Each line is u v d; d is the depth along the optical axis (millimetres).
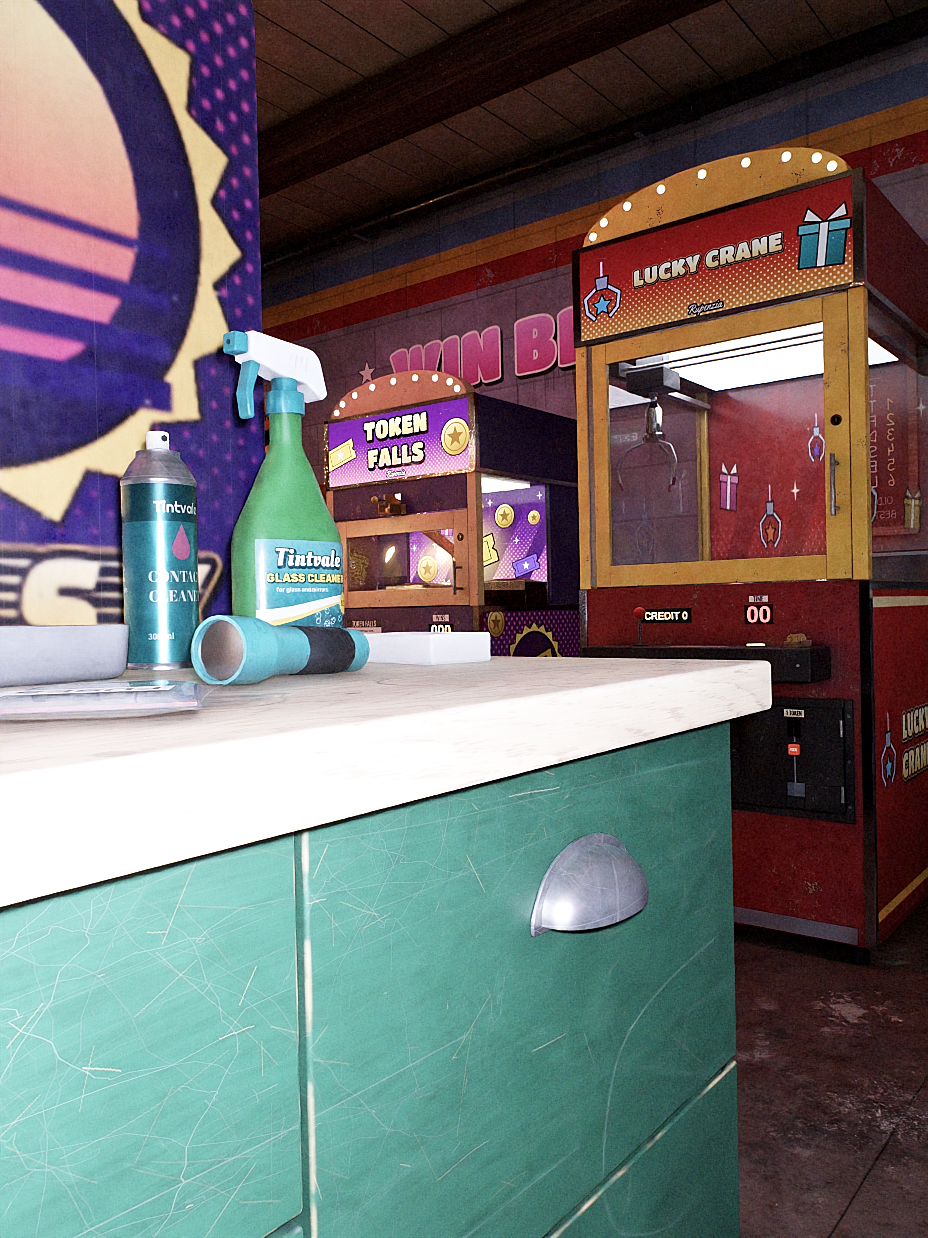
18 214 854
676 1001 598
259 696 459
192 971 319
